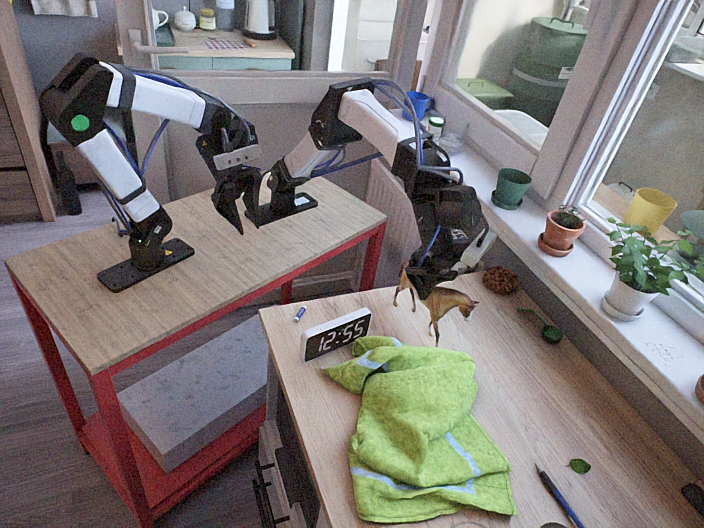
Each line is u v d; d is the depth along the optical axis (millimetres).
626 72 952
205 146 978
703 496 799
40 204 2243
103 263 1044
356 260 1929
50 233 2249
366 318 943
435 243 864
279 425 1169
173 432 1306
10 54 1941
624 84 972
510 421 874
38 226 2276
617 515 764
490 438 835
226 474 1490
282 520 1047
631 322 921
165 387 1410
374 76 1606
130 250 1006
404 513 717
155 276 1034
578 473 812
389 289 1111
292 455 1069
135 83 799
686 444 868
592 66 1014
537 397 925
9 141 2034
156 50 1256
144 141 1451
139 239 1000
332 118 929
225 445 1404
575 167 1112
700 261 856
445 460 783
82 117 760
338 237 1233
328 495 727
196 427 1326
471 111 1403
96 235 1112
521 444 840
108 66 793
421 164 793
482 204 1214
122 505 1382
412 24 1527
